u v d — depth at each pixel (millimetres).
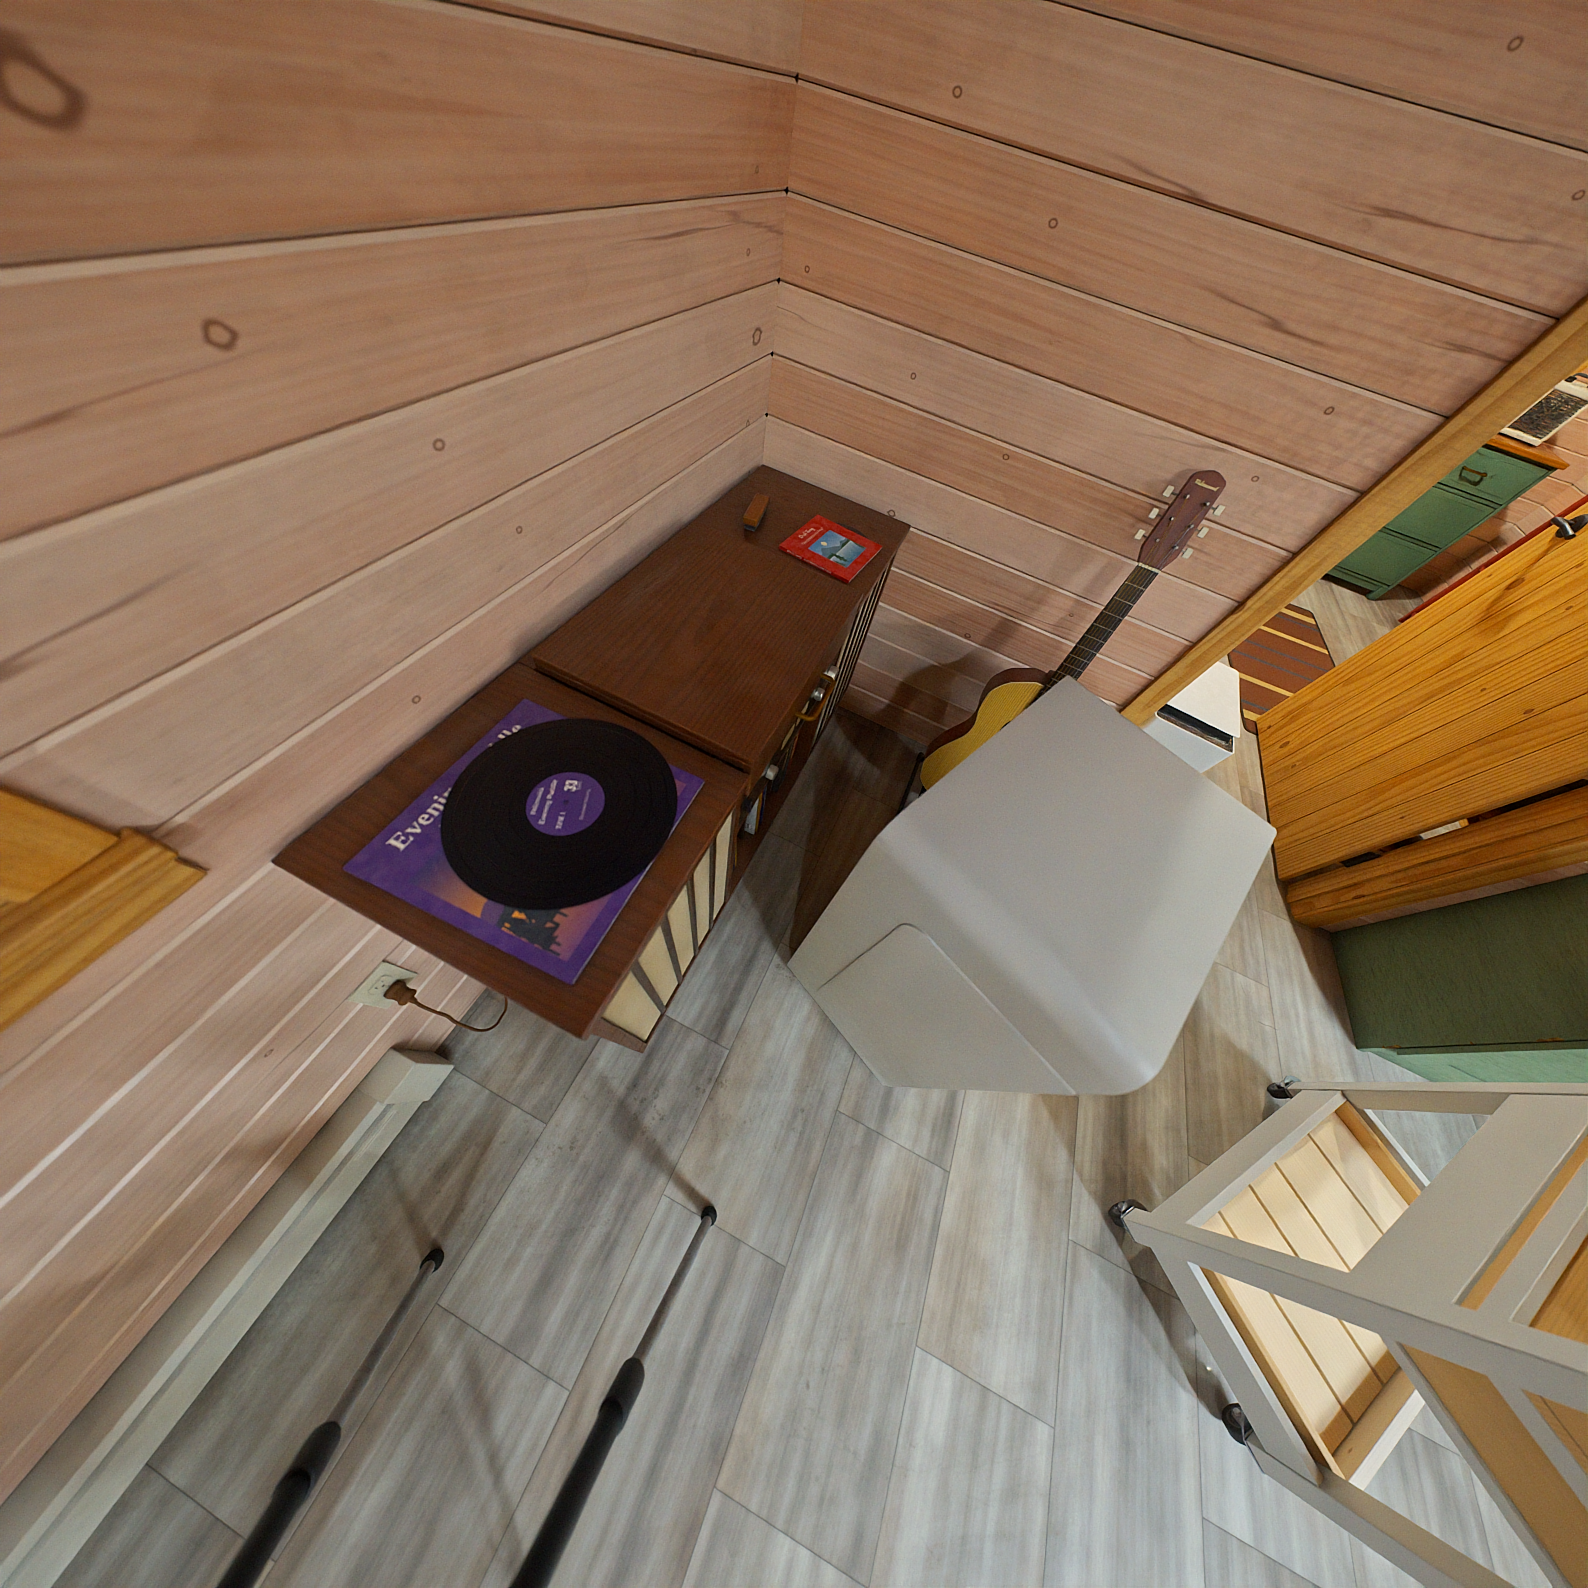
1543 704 1277
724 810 679
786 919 1381
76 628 363
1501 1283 616
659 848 622
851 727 1822
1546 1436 567
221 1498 743
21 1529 605
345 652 543
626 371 734
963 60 717
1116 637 1240
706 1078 1142
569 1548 770
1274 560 994
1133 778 685
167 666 417
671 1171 1040
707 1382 888
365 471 486
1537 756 1237
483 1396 837
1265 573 1016
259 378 393
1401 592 3369
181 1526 725
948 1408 921
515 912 553
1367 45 593
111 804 423
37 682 357
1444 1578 661
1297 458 874
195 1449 762
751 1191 1045
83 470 336
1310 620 2905
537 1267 930
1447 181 634
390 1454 789
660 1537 790
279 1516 438
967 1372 951
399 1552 743
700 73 631
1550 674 1295
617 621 801
